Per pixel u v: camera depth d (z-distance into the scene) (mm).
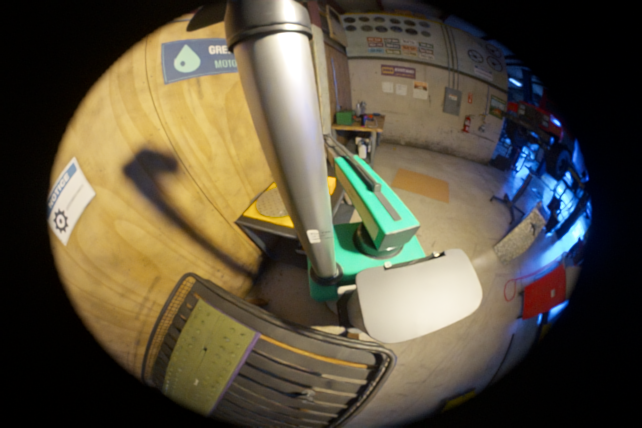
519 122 932
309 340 452
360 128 1862
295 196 151
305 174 132
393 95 2423
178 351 286
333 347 421
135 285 360
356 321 276
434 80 1718
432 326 160
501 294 772
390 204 375
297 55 57
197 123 557
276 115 89
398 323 180
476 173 2335
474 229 1459
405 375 514
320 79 945
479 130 2042
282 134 101
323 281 395
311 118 99
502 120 1490
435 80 1707
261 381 277
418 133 2929
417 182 2211
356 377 294
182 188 613
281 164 123
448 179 2229
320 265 302
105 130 145
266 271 1439
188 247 695
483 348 401
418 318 178
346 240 493
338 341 379
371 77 2225
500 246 1086
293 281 1347
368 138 2652
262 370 671
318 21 422
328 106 1267
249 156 986
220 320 470
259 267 1385
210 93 521
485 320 654
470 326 686
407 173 2404
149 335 299
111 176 256
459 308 167
